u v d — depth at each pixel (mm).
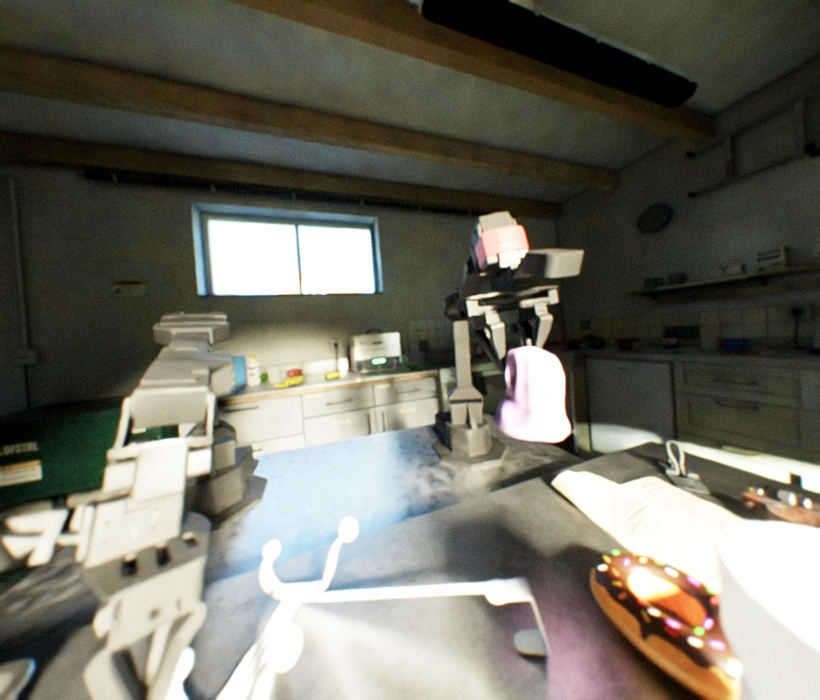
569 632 223
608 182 2274
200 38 1093
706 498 371
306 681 204
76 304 1593
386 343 1794
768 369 1254
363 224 2334
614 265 2382
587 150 1998
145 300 1703
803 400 1168
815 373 1135
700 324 1867
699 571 261
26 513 1504
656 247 2080
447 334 2427
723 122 1700
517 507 381
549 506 378
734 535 135
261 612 259
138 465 171
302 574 298
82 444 1171
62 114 1384
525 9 927
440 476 607
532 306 362
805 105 1418
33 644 245
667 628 191
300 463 725
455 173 2164
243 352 1882
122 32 1052
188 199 1791
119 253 1664
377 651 220
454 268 2474
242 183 1860
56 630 325
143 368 1693
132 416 193
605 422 2023
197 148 1687
